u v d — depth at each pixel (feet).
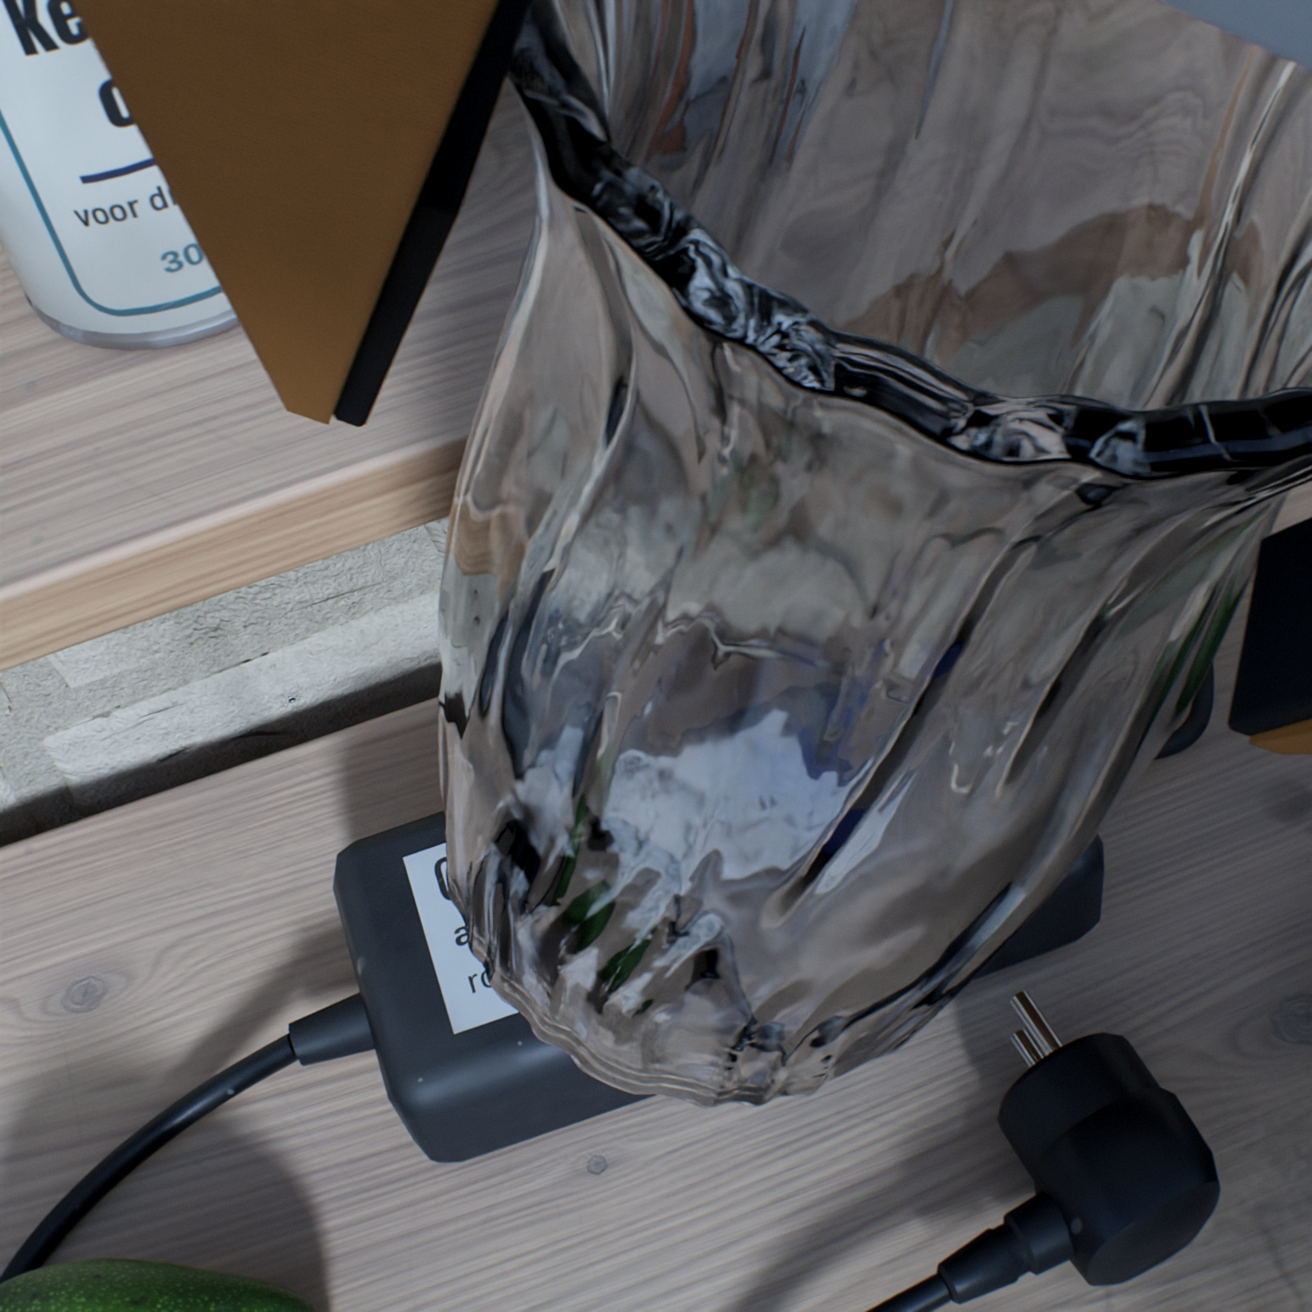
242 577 1.084
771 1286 1.473
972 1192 1.494
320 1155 1.591
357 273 0.291
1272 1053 1.522
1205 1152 1.374
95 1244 1.569
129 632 1.804
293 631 1.870
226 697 1.892
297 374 0.348
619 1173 1.546
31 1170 1.617
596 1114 1.545
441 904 1.546
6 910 1.779
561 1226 1.526
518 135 1.203
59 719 1.860
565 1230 1.524
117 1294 1.353
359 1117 1.607
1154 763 1.697
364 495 1.067
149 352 1.135
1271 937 1.582
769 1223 1.504
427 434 1.060
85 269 1.086
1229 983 1.564
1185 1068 1.526
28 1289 1.357
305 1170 1.585
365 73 0.225
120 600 1.068
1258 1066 1.517
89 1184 1.571
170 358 1.129
